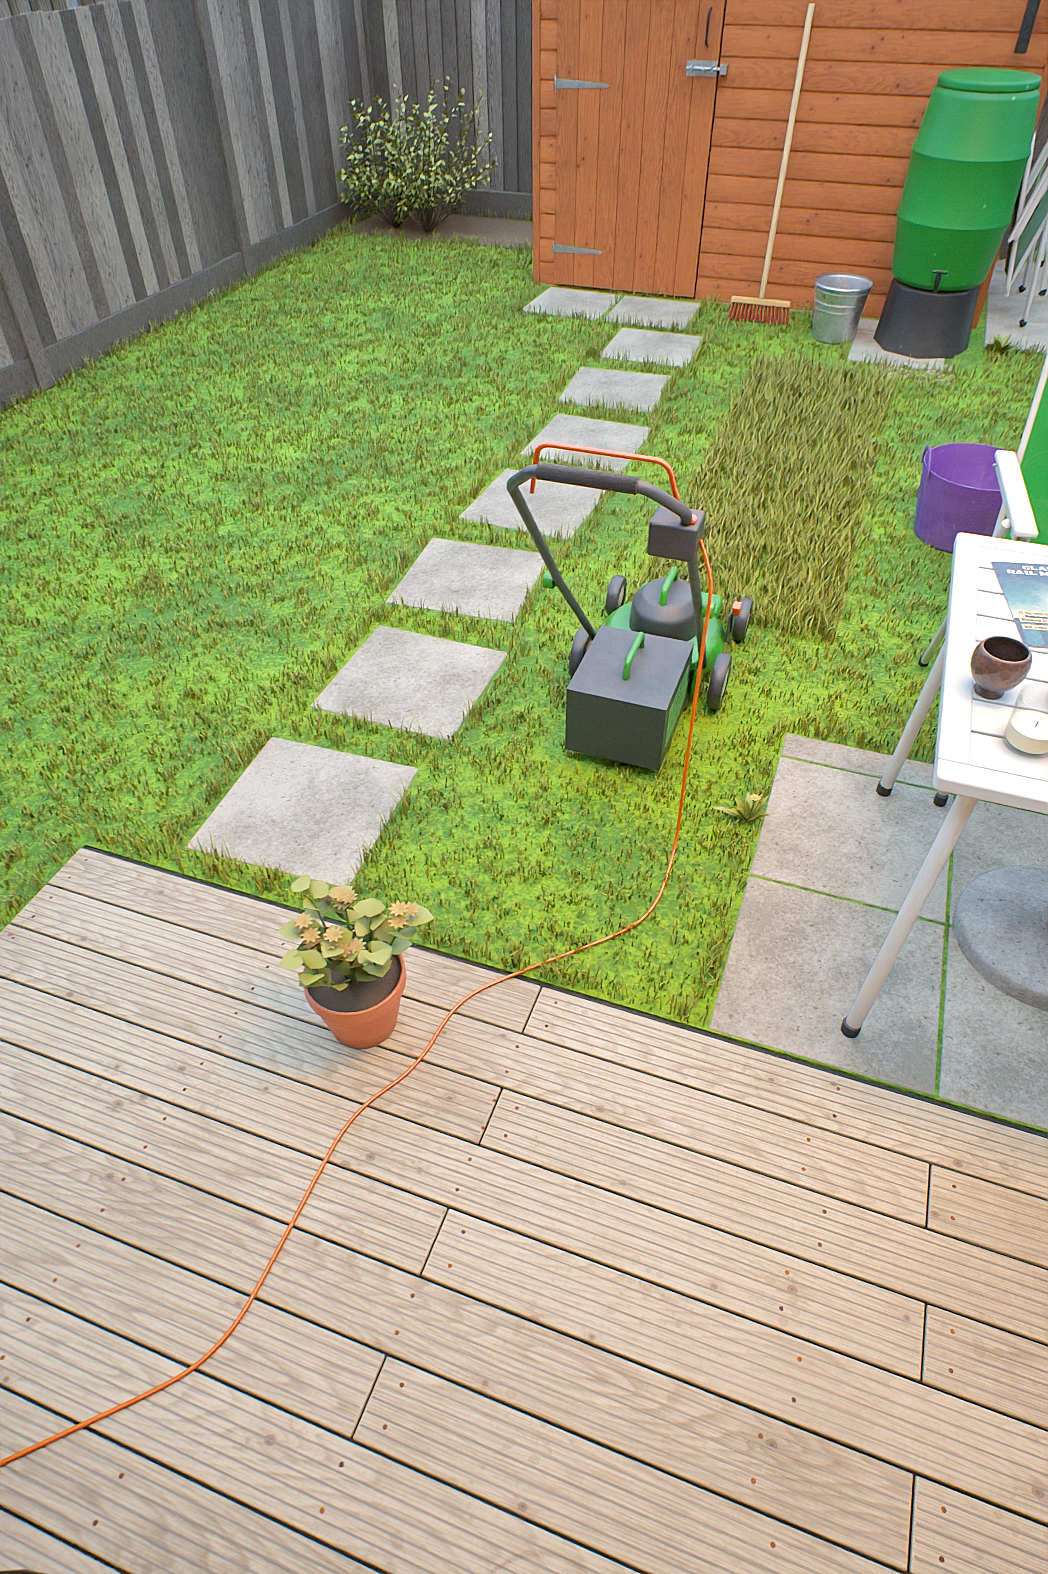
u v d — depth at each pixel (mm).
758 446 3915
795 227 4948
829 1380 1516
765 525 3431
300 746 2634
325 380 4541
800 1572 1346
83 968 2105
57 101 4222
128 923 2194
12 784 2540
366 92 6409
